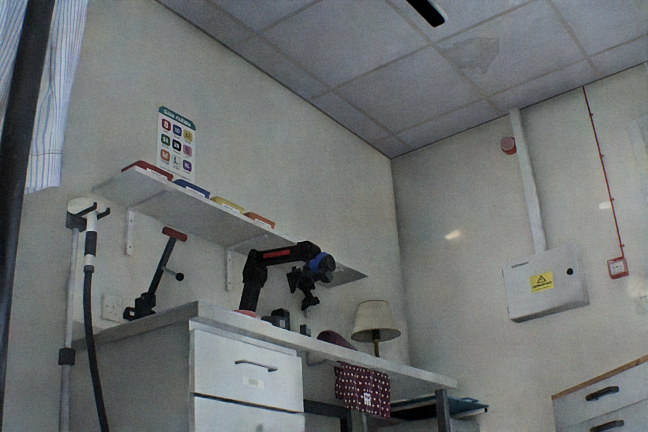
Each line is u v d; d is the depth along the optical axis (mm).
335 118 4046
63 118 1112
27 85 654
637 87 3624
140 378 1985
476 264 3921
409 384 2861
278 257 2736
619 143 3604
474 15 3275
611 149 3623
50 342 2188
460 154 4199
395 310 4018
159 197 2535
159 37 3045
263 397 2052
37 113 1102
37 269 2228
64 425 1961
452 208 4123
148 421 1914
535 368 3531
